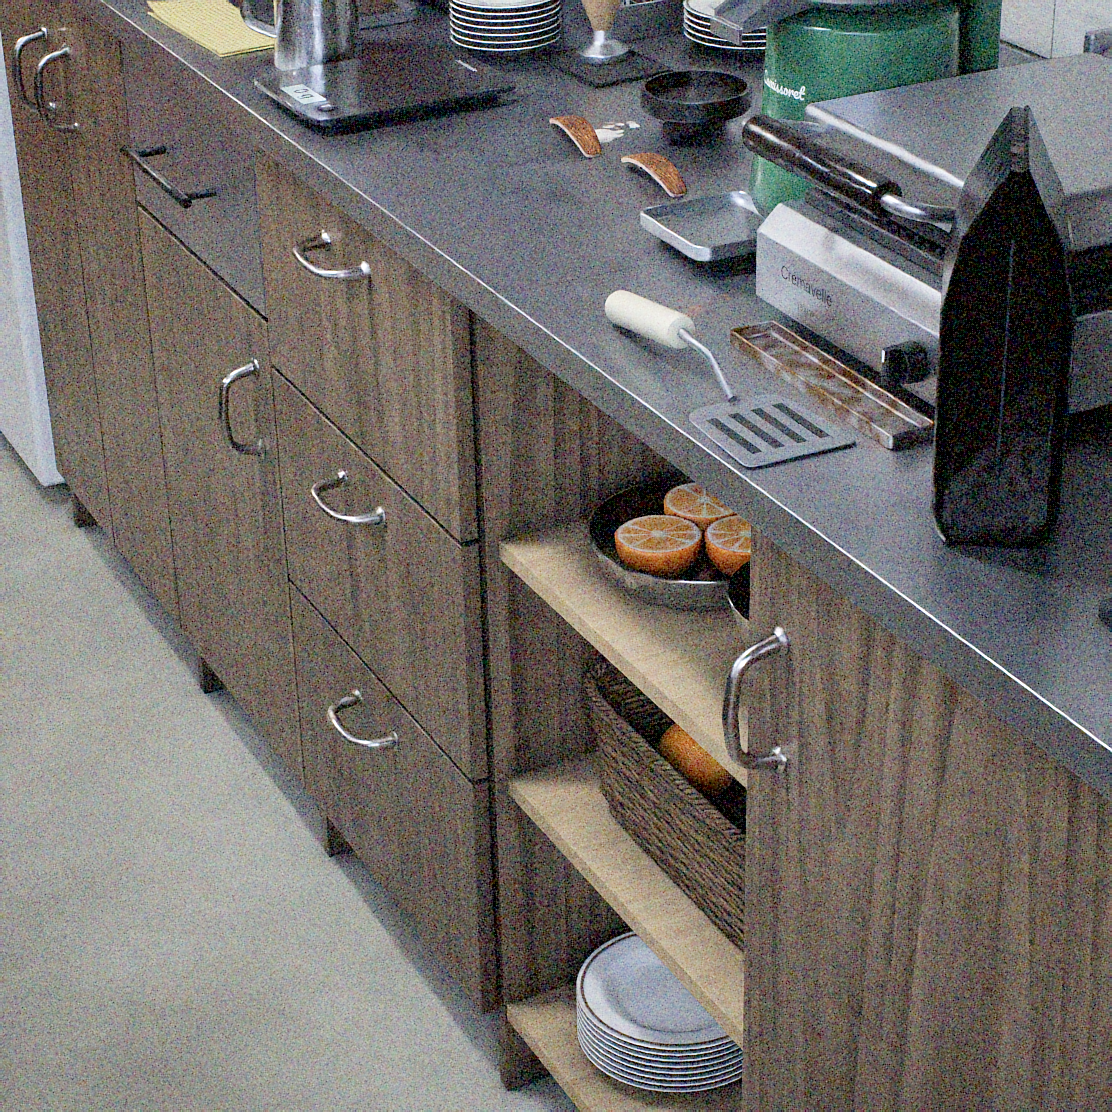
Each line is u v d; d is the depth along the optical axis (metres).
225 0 2.789
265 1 2.805
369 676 2.560
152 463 3.131
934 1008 1.663
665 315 1.866
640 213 2.099
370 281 2.294
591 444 2.249
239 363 2.710
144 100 2.801
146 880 2.873
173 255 2.839
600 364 1.885
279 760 3.093
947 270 1.568
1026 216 1.500
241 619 2.934
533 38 2.568
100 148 3.010
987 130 1.815
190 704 3.216
